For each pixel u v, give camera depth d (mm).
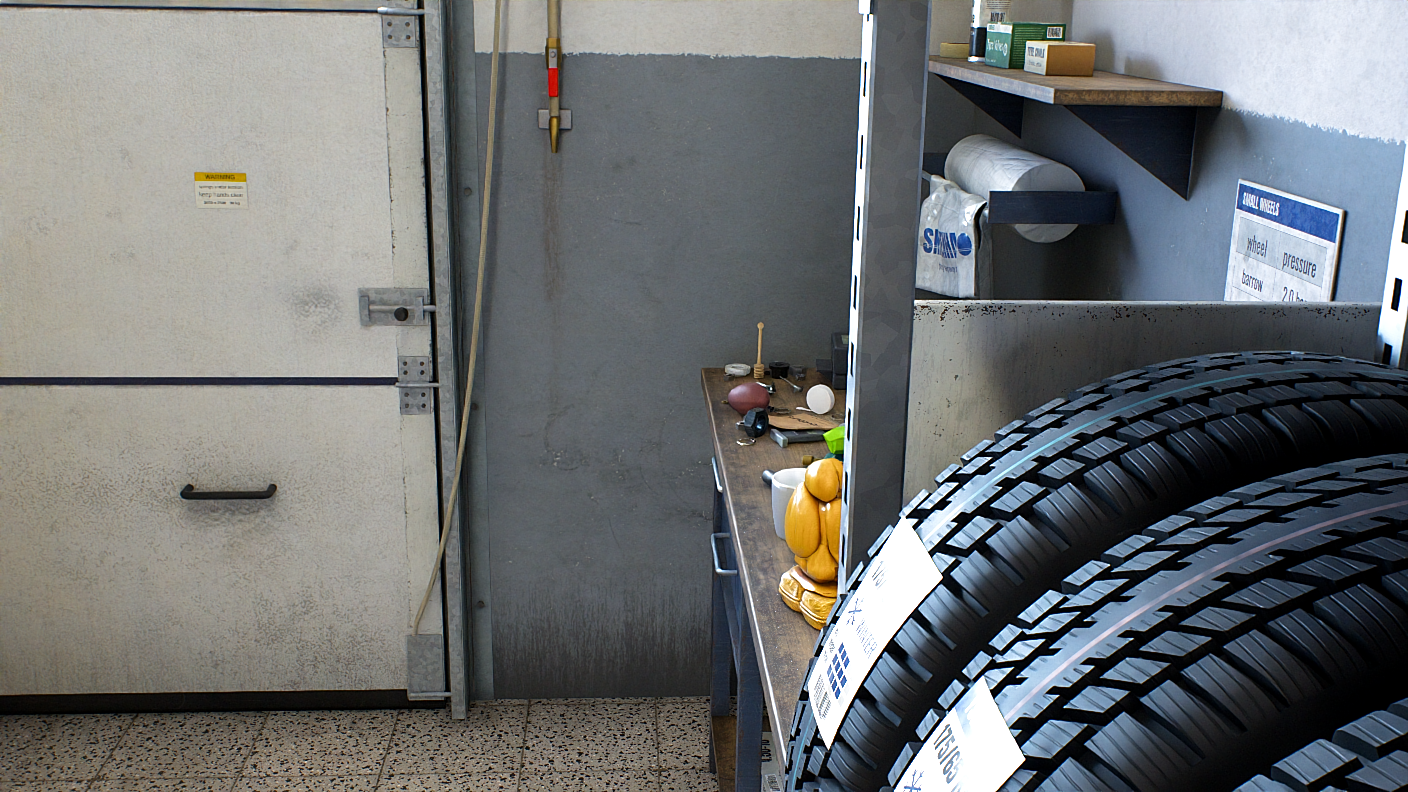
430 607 3216
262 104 2882
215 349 3018
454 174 3001
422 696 3256
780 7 2950
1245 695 532
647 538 3267
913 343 1095
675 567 3292
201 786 2972
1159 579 611
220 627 3198
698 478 3233
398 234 2972
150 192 2917
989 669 660
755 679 2276
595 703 3347
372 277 2996
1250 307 1104
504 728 3227
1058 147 2452
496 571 3266
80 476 3079
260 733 3186
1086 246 2305
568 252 3067
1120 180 2148
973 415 1115
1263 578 582
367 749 3128
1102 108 1849
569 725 3245
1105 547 715
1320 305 1108
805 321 3144
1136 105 1774
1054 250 2475
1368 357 1122
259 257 2969
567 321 3110
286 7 2832
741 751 2312
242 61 2856
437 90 2855
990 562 736
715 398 2629
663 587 3304
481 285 2959
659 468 3220
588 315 3109
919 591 762
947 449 1121
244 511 3124
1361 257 1448
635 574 3290
